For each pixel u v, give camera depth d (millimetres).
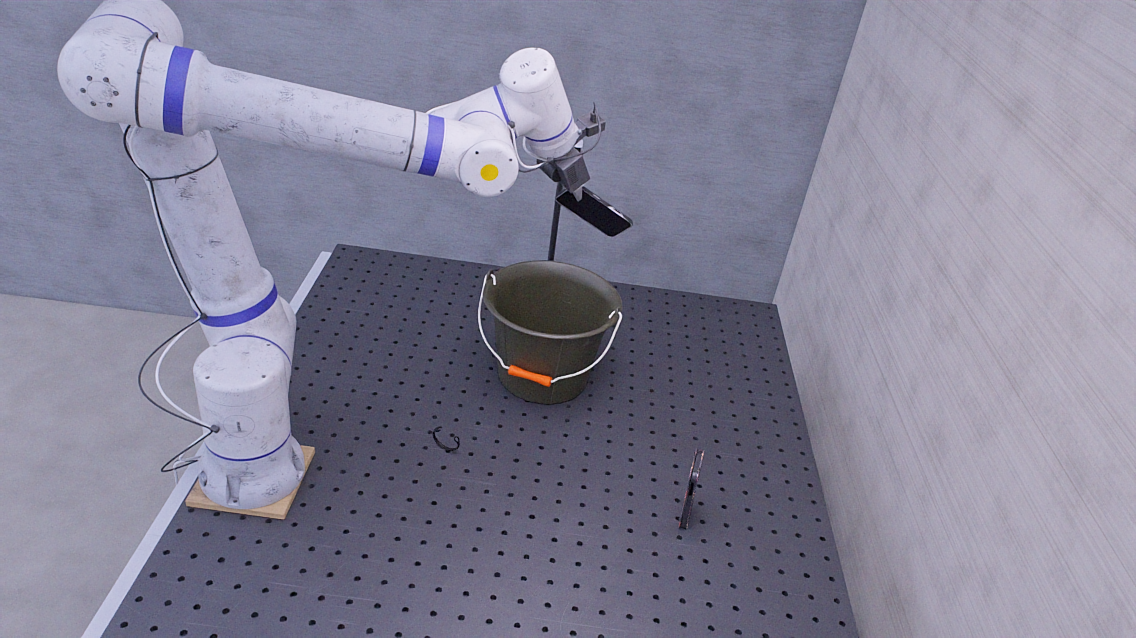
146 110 1232
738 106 2792
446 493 1744
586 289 2070
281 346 1663
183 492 1674
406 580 1559
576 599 1566
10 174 3098
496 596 1552
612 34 2685
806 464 1939
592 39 2698
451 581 1568
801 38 2658
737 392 2129
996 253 1647
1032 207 1544
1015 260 1578
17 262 3315
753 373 2202
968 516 1629
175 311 3404
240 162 3015
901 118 2199
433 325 2218
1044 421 1427
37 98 2925
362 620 1481
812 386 2630
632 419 1999
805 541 1746
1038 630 1375
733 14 2629
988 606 1524
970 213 1770
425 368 2069
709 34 2668
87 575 2396
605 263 3160
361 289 2317
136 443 2826
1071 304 1395
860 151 2470
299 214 3120
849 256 2450
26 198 3151
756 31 2654
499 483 1783
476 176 1388
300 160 2997
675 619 1555
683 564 1661
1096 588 1252
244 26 2741
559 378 1919
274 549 1583
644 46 2701
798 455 1961
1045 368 1443
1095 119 1394
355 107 1324
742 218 3021
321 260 2420
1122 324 1267
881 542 1998
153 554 1545
